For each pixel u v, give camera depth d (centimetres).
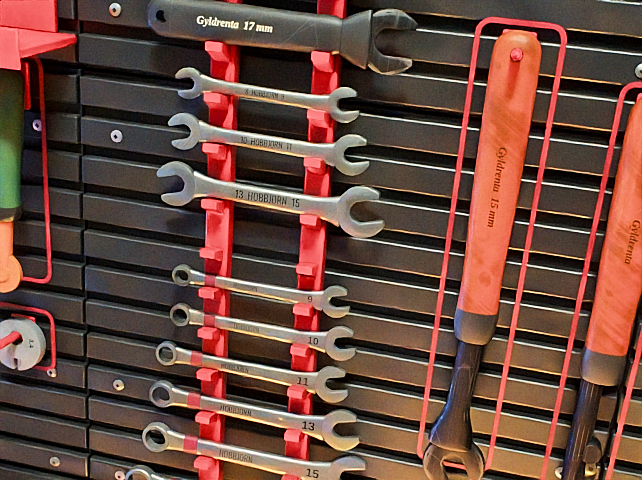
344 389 66.5
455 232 60.1
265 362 68.2
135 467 71.4
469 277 57.2
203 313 64.7
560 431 63.7
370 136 59.1
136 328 68.8
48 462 75.7
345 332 62.6
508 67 52.7
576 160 56.6
